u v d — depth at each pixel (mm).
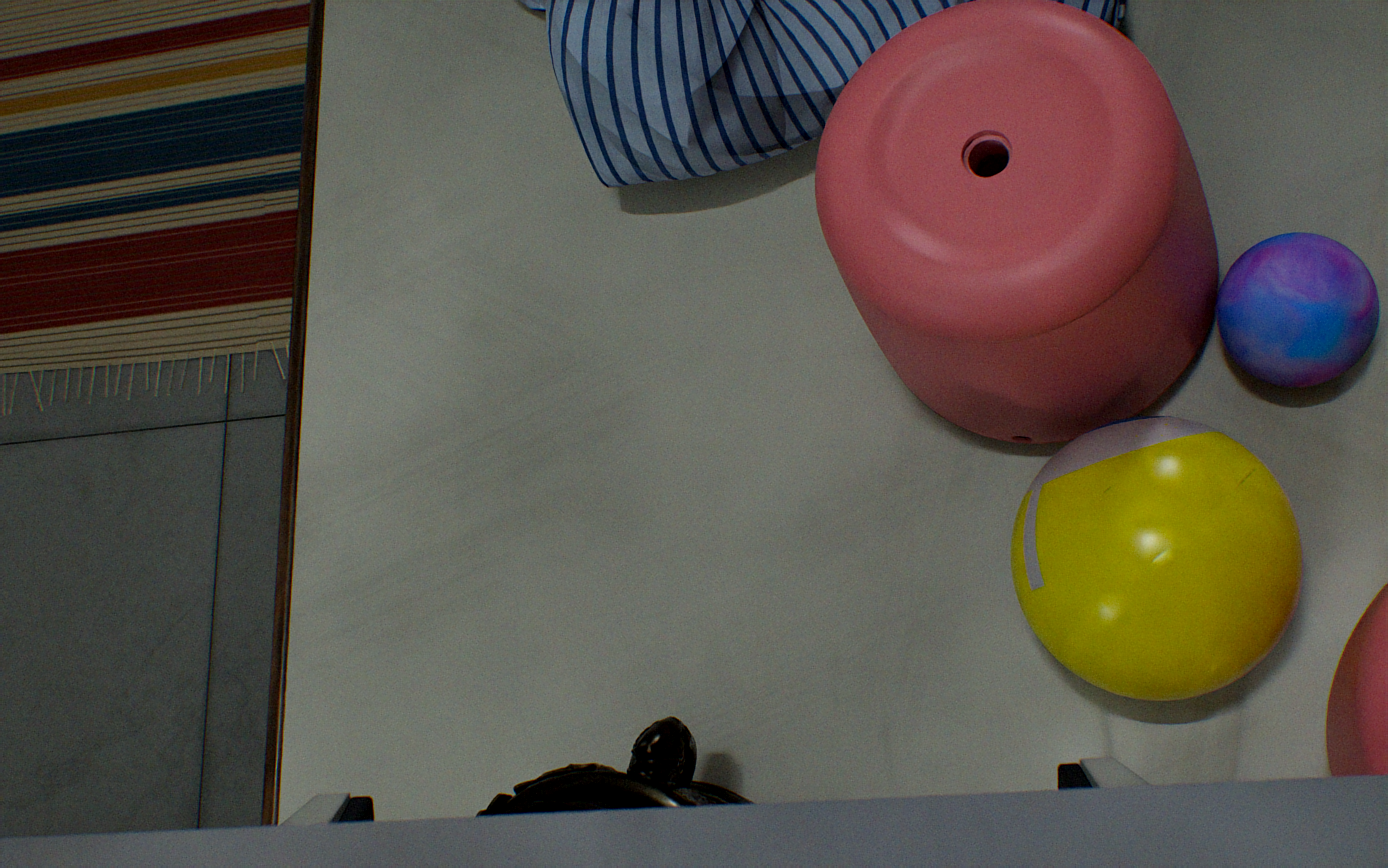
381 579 489
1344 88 438
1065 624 375
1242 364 409
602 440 478
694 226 486
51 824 1368
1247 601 364
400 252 515
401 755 474
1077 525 371
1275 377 404
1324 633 406
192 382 1433
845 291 467
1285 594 370
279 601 498
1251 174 440
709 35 437
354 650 486
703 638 455
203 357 1436
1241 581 362
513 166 510
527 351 493
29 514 1452
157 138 1505
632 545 468
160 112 1511
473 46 526
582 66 442
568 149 506
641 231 491
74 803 1367
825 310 467
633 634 461
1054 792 78
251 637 1354
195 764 1341
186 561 1390
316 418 510
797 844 74
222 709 1346
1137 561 363
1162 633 364
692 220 487
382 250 517
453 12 531
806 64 443
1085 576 368
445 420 496
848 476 453
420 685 477
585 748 457
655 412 475
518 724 465
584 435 481
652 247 489
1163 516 363
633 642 461
